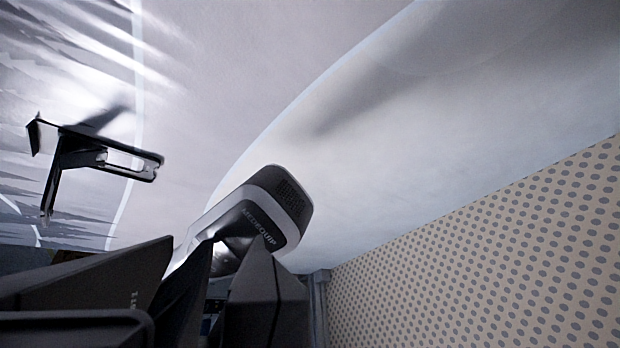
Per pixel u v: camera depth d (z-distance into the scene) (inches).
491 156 14.57
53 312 2.06
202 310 6.38
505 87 10.65
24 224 16.65
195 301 6.31
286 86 9.79
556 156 15.08
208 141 11.84
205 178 14.14
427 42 8.81
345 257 27.65
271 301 2.31
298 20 7.91
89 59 8.38
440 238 20.38
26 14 7.22
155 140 11.53
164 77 9.09
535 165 15.70
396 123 11.85
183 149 12.14
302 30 8.16
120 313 2.06
